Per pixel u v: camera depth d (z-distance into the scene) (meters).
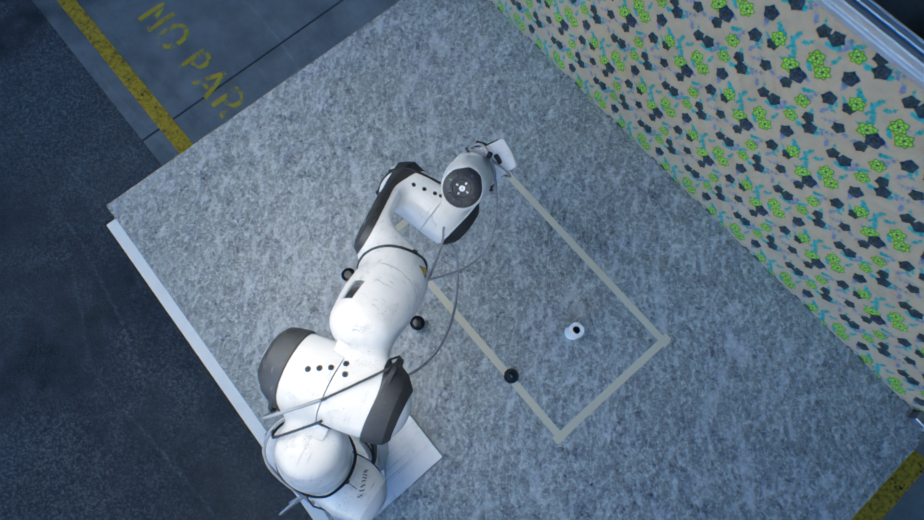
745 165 1.203
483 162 0.924
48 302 2.317
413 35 1.590
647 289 1.379
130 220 1.442
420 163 1.479
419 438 1.278
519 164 1.475
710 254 1.402
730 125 1.159
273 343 0.684
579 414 1.298
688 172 1.388
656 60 1.210
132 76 2.613
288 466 0.679
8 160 2.499
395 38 1.587
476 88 1.540
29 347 2.266
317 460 0.682
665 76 1.221
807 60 0.915
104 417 2.187
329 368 0.668
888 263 1.061
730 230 1.407
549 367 1.328
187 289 1.390
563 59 1.508
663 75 1.224
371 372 0.677
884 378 1.301
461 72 1.554
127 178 2.470
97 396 2.210
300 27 2.680
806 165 1.065
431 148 1.491
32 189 2.459
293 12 2.705
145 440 2.162
